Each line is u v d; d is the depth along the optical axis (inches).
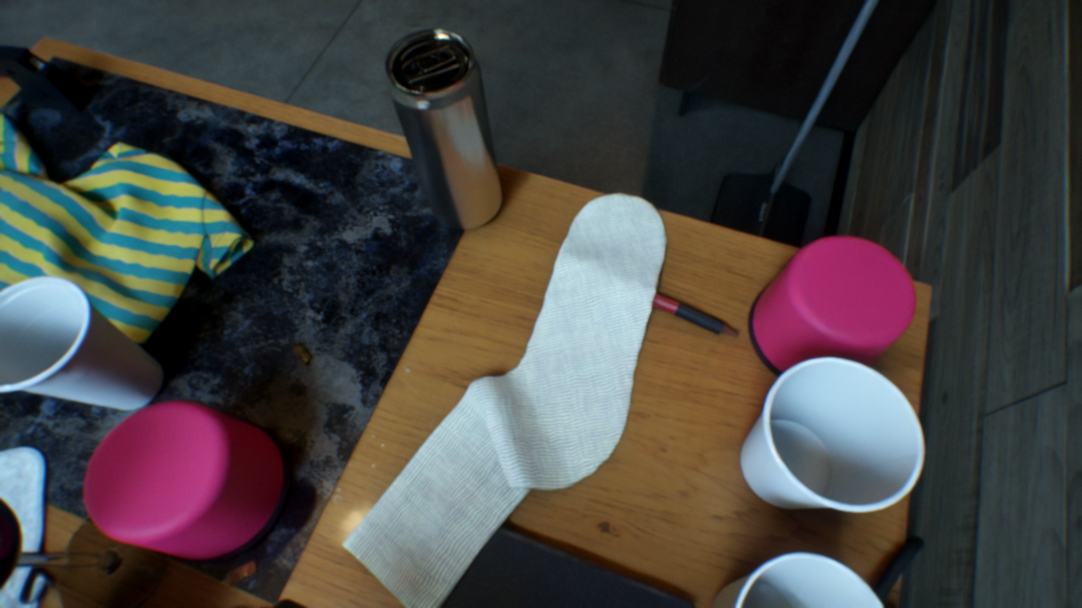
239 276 17.79
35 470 15.30
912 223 40.71
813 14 55.57
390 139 20.05
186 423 12.87
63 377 13.05
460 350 16.65
